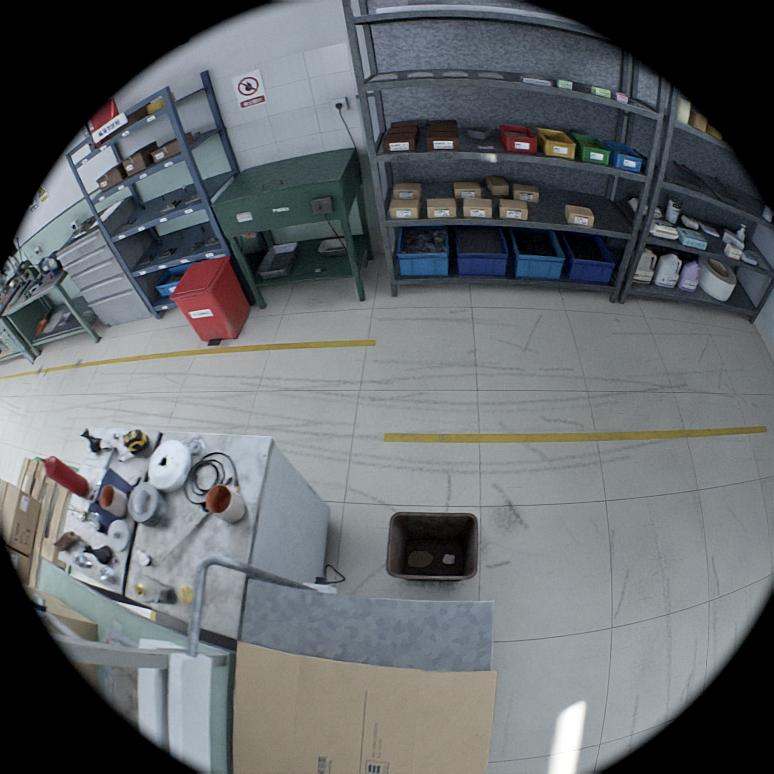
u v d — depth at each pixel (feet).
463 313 7.241
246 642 2.019
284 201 5.648
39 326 8.995
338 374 6.748
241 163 6.442
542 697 3.572
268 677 1.846
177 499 3.042
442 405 6.184
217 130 5.394
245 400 6.677
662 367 6.097
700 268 6.050
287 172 5.823
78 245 5.927
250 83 4.779
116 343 8.353
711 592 3.753
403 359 6.772
